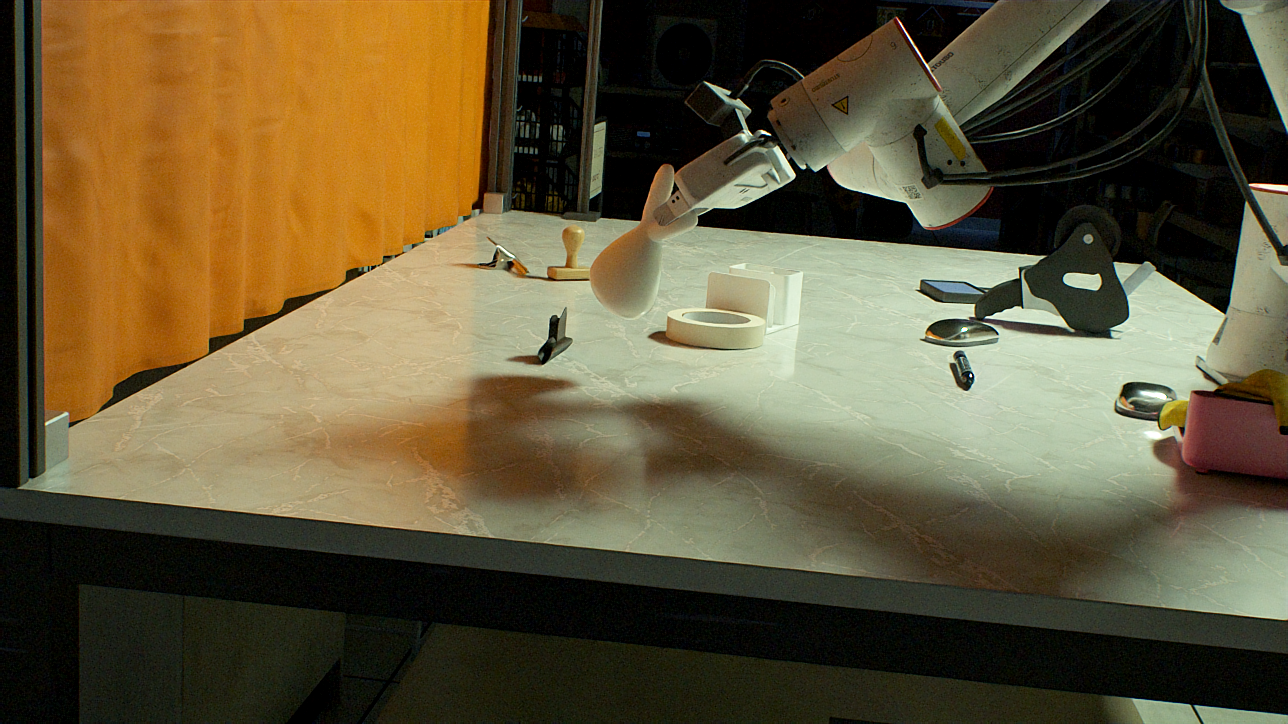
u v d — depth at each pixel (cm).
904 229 1015.7
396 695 219.2
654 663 237.3
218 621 206.5
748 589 102.9
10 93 101.0
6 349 104.6
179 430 124.1
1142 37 828.3
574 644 242.3
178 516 105.9
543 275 215.6
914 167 140.8
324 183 187.7
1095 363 181.8
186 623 195.3
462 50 256.3
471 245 239.3
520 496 113.5
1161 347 195.9
